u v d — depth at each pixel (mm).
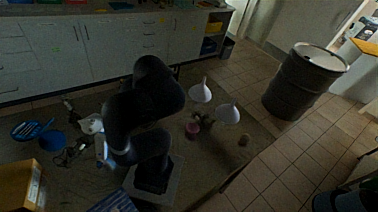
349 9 2611
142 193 658
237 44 3906
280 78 2267
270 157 1984
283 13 3317
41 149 715
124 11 1807
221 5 2533
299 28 3184
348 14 2596
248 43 4057
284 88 2228
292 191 1752
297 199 1706
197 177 754
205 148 861
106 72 2126
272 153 2028
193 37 2570
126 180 679
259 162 1912
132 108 324
